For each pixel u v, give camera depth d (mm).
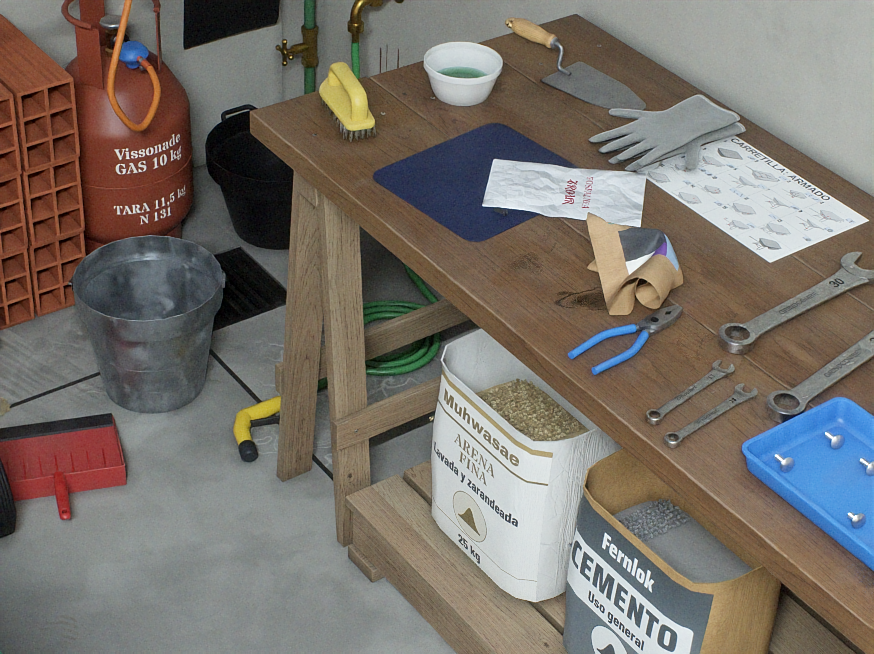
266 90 4155
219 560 3081
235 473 3269
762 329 2338
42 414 3383
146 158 3610
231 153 3935
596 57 2977
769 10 2730
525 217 2556
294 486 3247
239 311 3687
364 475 3073
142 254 3459
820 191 2654
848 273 2459
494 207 2574
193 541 3117
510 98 2847
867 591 1961
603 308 2382
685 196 2625
